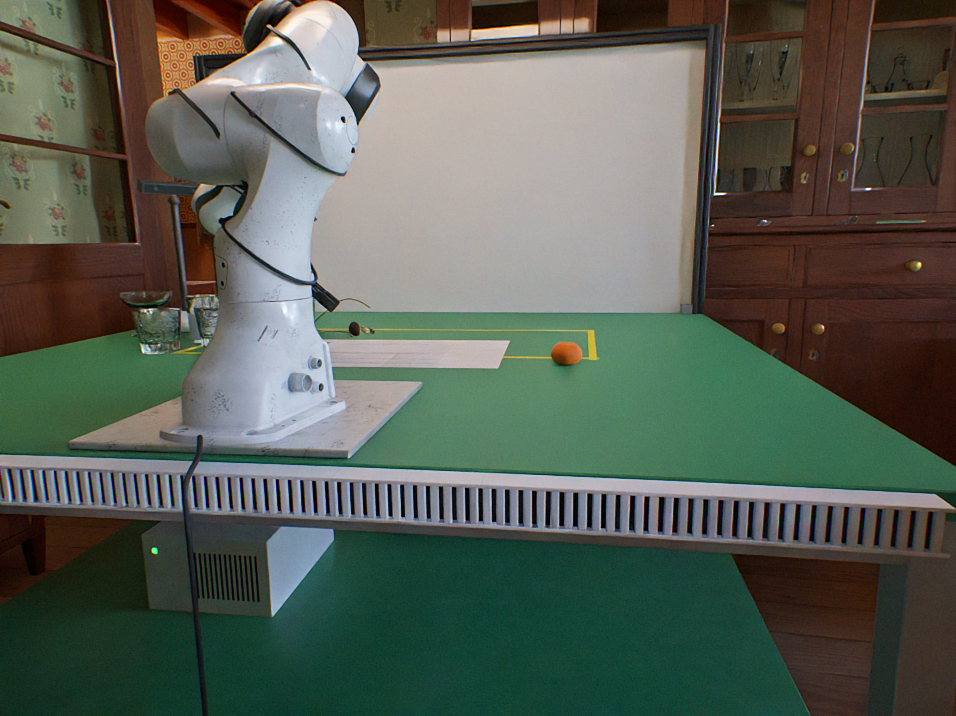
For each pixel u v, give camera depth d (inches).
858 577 69.12
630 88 67.96
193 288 122.68
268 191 28.02
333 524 25.99
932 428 72.78
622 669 40.87
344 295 77.11
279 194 28.21
